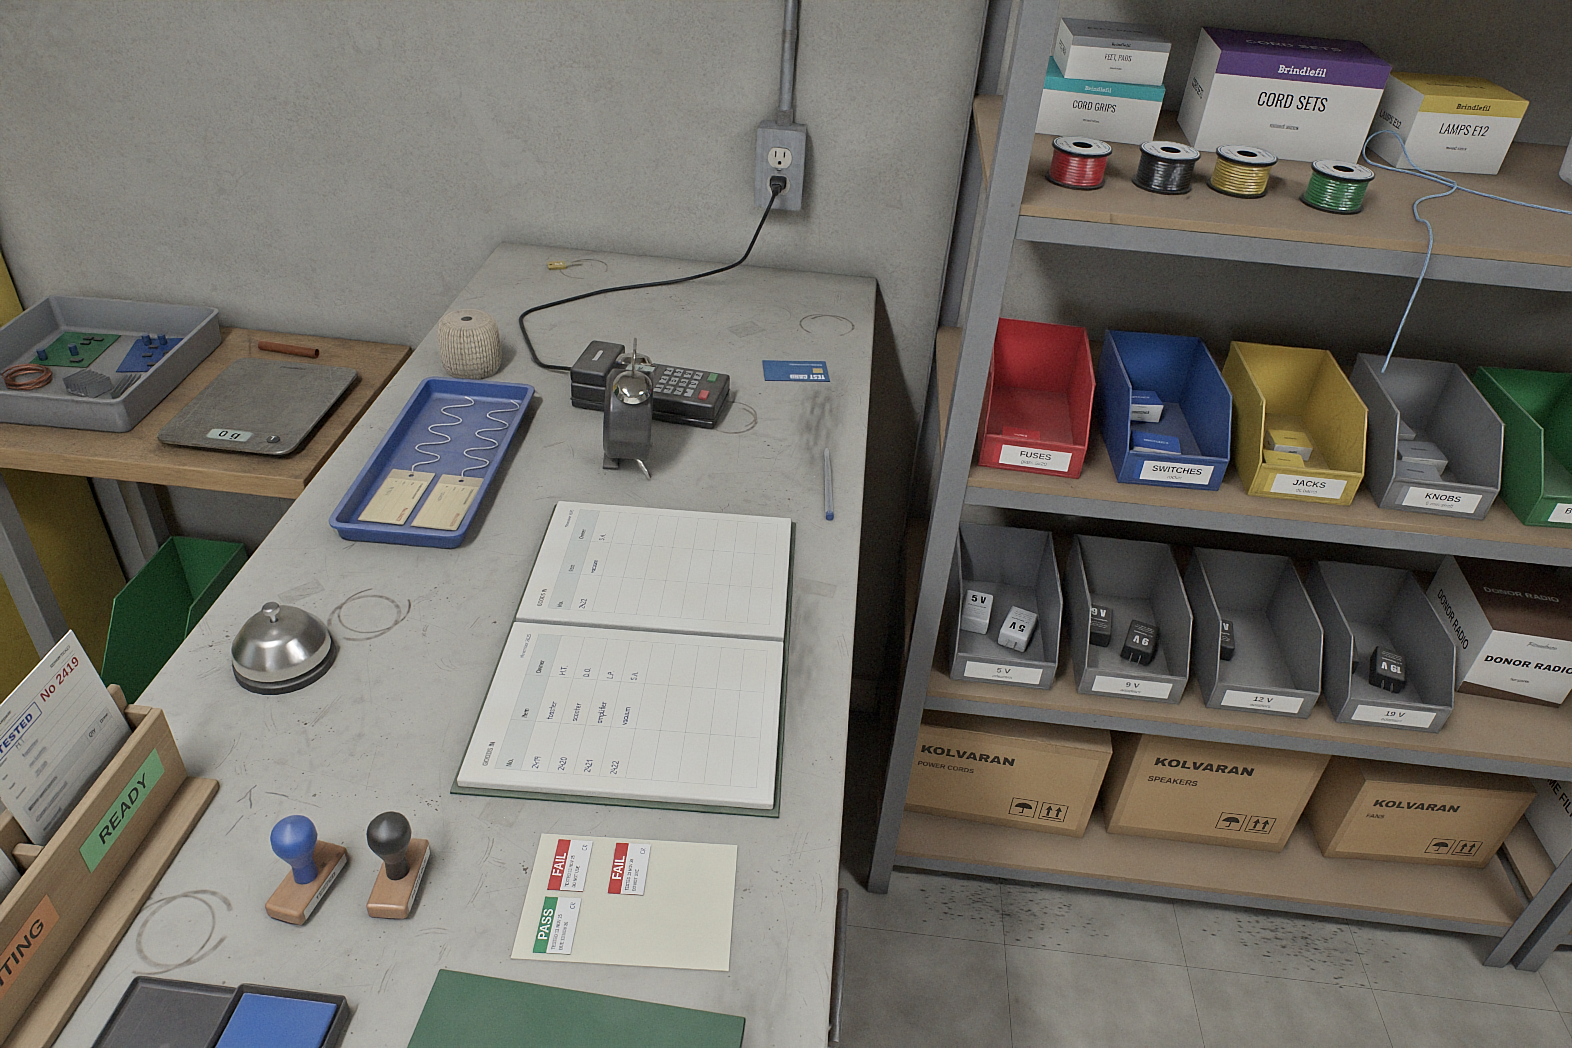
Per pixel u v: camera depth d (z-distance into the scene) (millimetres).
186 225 1777
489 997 728
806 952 772
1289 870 1861
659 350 1477
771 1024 728
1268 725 1606
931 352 1758
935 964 1811
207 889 782
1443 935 1916
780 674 977
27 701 710
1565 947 1911
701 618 1029
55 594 2037
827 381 1436
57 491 2013
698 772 880
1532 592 1691
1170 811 1853
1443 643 1619
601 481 1221
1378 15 1438
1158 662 1695
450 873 805
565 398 1361
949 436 1362
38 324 1771
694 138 1617
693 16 1519
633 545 1112
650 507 1187
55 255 1832
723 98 1579
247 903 776
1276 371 1537
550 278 1639
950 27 1496
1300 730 1602
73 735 749
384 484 1182
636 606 1037
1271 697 1602
